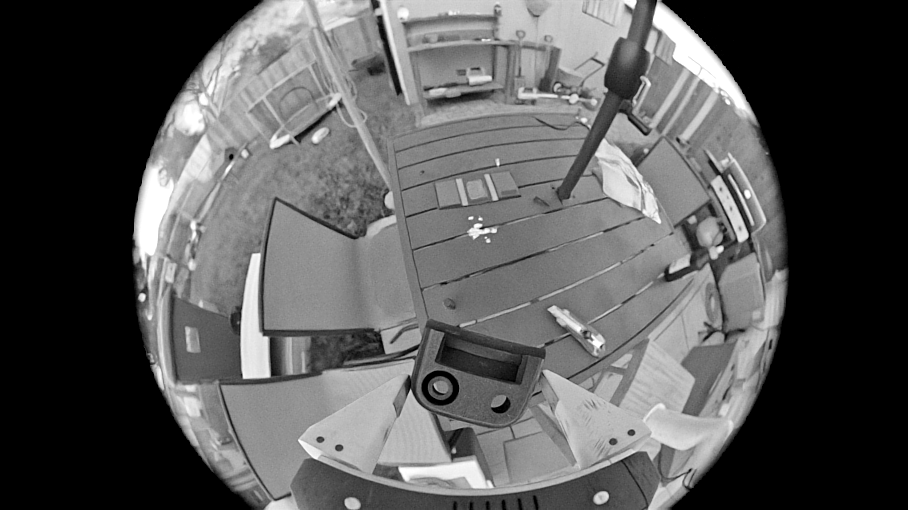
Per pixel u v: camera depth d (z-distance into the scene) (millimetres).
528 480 637
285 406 339
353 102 631
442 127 650
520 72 1711
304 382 467
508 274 434
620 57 112
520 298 414
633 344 344
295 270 451
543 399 328
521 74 1845
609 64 143
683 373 264
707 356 510
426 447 453
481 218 489
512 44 1112
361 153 1624
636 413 263
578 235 459
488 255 453
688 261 297
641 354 336
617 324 370
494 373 119
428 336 128
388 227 843
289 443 254
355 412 74
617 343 353
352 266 735
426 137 630
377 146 1614
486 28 1136
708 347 569
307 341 974
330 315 524
